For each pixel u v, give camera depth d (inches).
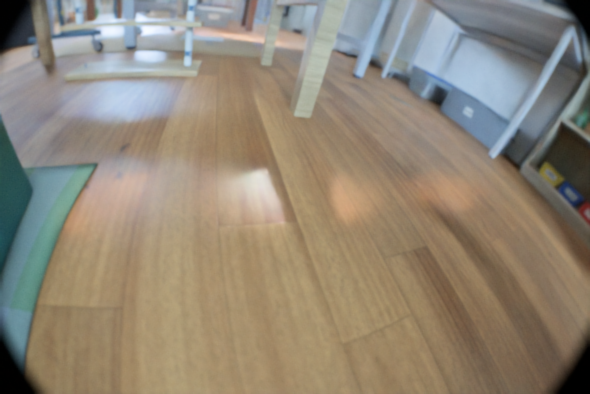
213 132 14.52
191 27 20.25
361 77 49.22
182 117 15.11
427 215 13.83
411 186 16.06
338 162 15.60
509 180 28.74
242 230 9.44
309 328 7.02
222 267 7.93
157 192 9.57
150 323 5.61
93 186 8.54
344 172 14.85
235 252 8.57
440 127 36.06
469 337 7.56
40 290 4.58
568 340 7.55
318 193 12.55
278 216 10.57
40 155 8.53
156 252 7.49
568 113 26.29
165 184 10.07
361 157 17.13
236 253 8.55
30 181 7.07
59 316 4.40
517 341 7.49
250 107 18.94
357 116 24.53
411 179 16.90
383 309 8.14
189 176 10.93
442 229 13.14
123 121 13.03
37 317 3.97
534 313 9.10
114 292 5.82
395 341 7.13
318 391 5.41
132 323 5.37
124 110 14.13
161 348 5.18
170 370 4.80
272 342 6.37
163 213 8.86
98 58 23.58
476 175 23.54
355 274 9.18
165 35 44.04
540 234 17.98
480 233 14.12
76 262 5.90
